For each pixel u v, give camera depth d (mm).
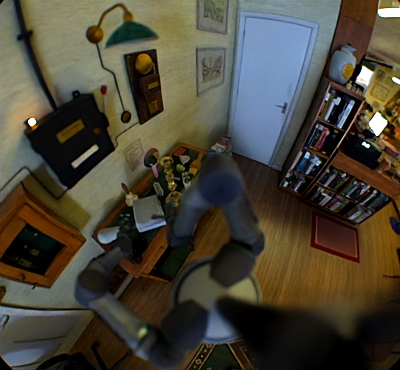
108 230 637
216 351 833
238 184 257
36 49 195
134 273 575
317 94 1193
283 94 1481
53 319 526
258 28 1069
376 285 932
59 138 349
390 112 2154
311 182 1627
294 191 1885
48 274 390
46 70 260
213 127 1773
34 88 254
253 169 2279
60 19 196
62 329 592
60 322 582
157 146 991
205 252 1491
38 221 341
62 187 481
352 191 1310
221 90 1540
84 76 389
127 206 806
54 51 248
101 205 720
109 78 485
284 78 1343
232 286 294
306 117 1509
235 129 2193
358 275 1097
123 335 205
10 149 251
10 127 231
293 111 1543
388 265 1036
